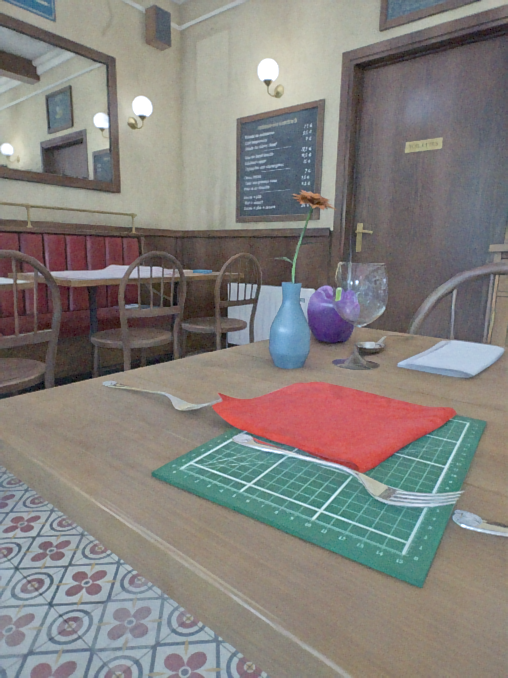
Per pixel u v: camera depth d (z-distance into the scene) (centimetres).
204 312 393.0
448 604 19.2
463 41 243.1
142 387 48.3
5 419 38.6
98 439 35.0
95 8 308.1
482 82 242.3
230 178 352.2
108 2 314.6
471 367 56.6
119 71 328.4
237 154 341.4
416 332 95.7
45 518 147.8
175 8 358.2
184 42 363.3
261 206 334.5
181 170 385.9
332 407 41.1
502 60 235.1
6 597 114.3
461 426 38.3
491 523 24.8
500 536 23.9
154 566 23.1
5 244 272.9
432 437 35.9
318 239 309.1
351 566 21.4
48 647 100.3
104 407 42.0
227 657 98.7
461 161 254.4
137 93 342.4
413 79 264.8
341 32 277.9
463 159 253.6
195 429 37.3
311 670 17.0
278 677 18.2
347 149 286.1
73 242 306.3
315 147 298.8
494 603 19.3
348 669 16.1
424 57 259.2
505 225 234.3
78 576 122.1
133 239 343.8
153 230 369.0
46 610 110.5
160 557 22.7
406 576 20.4
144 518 24.8
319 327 72.6
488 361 61.2
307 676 17.1
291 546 22.7
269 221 331.4
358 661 16.4
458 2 232.3
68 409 41.3
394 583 20.3
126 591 117.1
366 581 20.4
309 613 18.6
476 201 252.4
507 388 50.7
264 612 18.6
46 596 114.9
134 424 38.1
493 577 20.8
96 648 100.3
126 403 43.2
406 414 39.7
